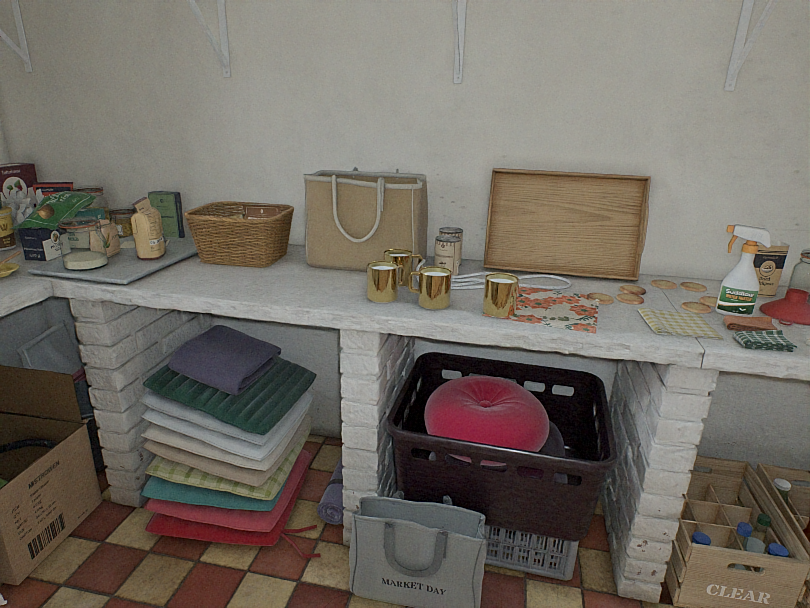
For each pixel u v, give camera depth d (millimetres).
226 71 1721
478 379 1600
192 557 1572
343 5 1591
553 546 1635
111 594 1453
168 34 1723
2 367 1637
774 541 1523
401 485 1476
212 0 1660
